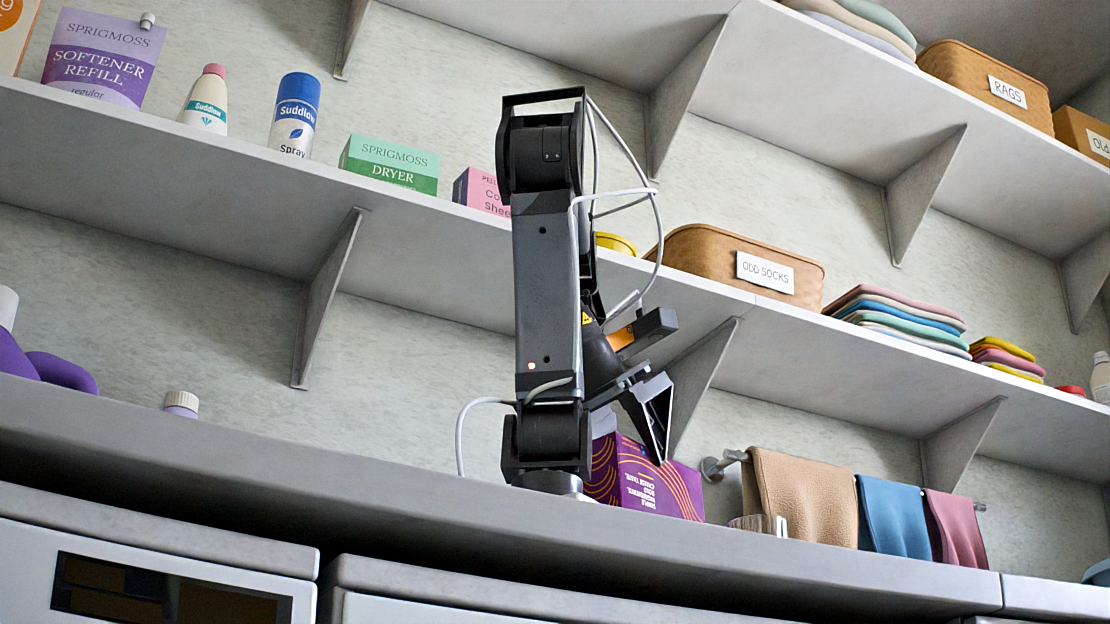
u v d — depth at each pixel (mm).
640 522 894
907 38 2145
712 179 2076
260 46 1716
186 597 721
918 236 2315
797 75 2030
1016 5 2531
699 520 1350
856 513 1768
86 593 689
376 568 801
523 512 848
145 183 1374
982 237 2435
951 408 1935
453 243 1497
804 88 2060
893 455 2000
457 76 1885
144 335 1430
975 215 2400
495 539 846
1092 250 2466
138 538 725
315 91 1529
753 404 1888
